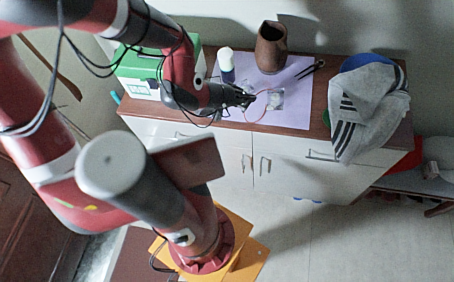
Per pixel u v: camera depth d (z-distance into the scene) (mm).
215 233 707
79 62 1292
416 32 1009
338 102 1013
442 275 1544
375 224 1696
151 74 973
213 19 1135
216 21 1141
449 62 1096
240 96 881
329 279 1588
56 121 507
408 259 1595
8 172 1200
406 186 1359
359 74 995
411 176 1378
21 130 443
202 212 618
